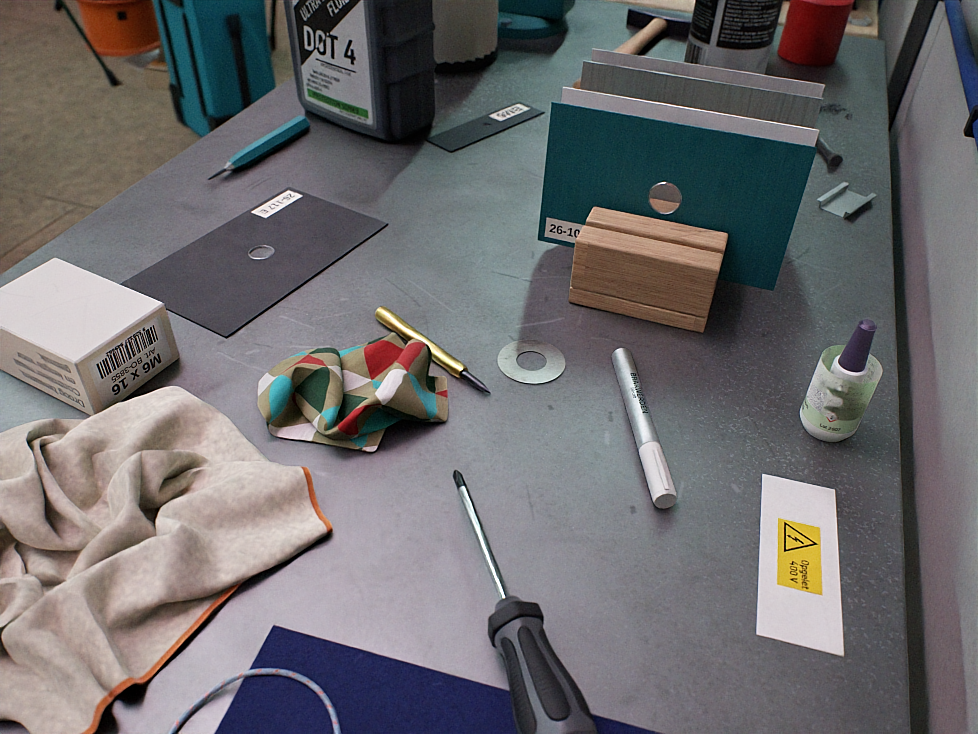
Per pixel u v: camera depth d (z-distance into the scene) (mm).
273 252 699
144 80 3183
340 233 726
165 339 573
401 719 391
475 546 475
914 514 636
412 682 406
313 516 484
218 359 594
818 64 1083
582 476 519
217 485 471
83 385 524
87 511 481
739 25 897
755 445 545
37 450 466
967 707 454
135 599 420
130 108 2983
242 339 612
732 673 420
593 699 407
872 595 459
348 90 850
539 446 538
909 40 1237
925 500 618
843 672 422
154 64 3107
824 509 504
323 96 878
